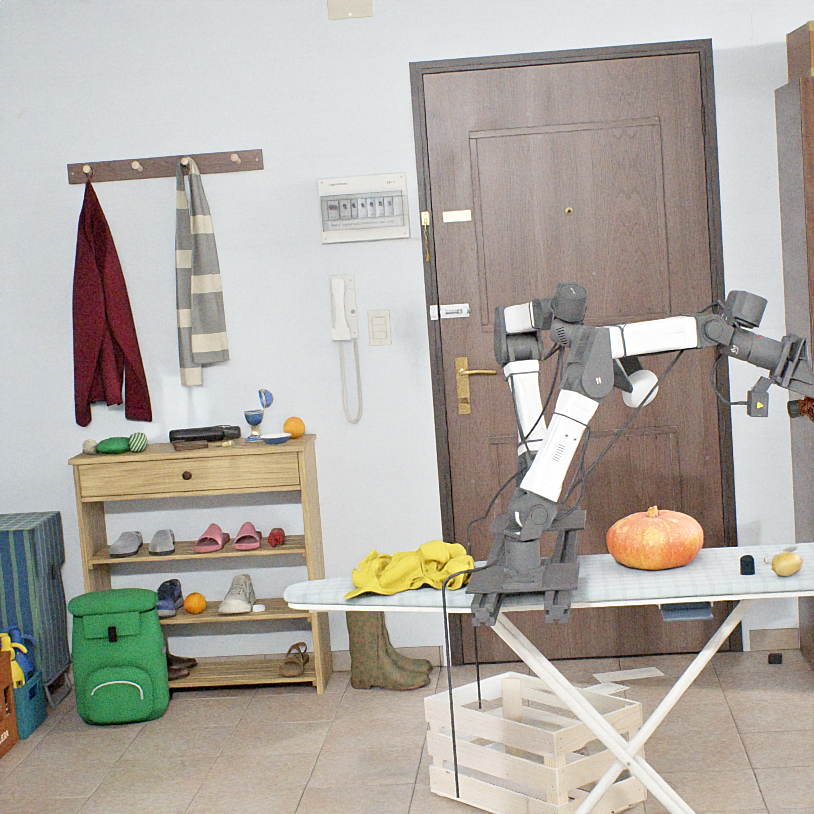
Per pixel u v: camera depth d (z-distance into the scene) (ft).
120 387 18.713
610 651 18.773
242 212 18.516
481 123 18.183
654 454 18.465
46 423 18.989
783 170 17.587
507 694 15.175
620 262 18.242
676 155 18.054
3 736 16.752
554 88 18.074
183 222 18.352
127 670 17.348
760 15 17.806
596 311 18.327
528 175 18.209
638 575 10.250
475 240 18.342
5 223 18.749
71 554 19.152
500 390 18.519
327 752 16.144
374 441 18.705
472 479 18.665
